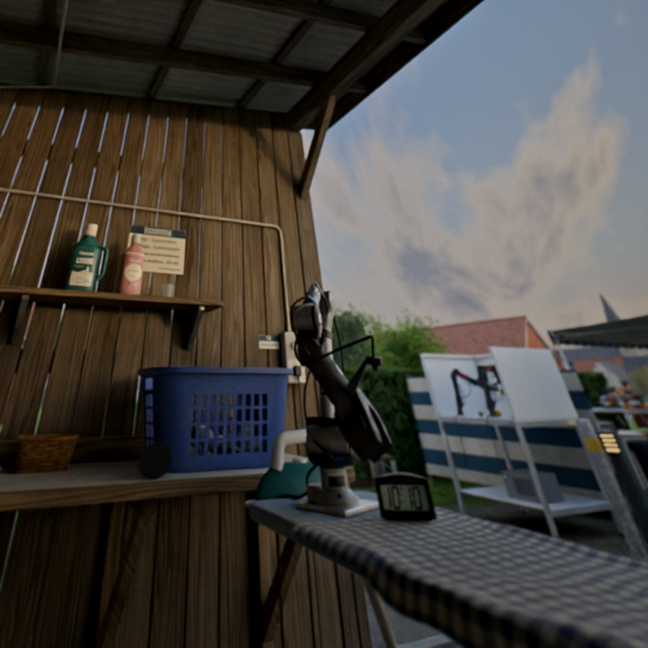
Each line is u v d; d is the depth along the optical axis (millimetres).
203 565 1463
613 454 3611
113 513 1424
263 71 2586
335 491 959
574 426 4725
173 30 2354
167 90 2840
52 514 1398
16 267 1780
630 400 7350
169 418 1358
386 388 7218
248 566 1506
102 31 2290
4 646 1209
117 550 1377
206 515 1543
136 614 1339
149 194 2208
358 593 1577
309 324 1108
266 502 1017
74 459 1484
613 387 7596
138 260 1868
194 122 2606
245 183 2482
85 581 1339
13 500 1047
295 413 1859
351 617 1530
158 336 1830
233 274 2125
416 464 6639
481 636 499
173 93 2906
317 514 915
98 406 1610
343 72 2443
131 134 2382
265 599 1441
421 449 6818
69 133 2239
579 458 4617
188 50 2441
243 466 1359
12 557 1311
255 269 2186
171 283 1983
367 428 929
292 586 1519
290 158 2741
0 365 1572
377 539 754
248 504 1087
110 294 1686
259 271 2188
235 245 2223
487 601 519
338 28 2524
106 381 1666
